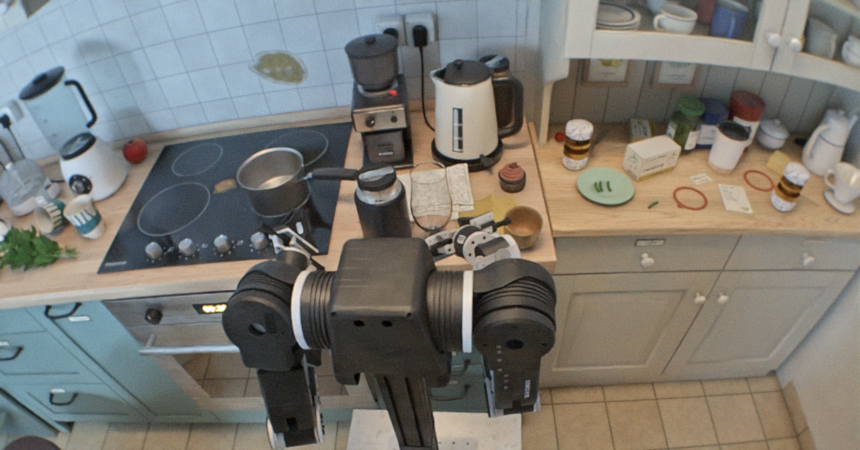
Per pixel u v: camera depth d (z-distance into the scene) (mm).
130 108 1295
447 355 621
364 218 949
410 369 598
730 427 1675
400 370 602
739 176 1195
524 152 1196
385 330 532
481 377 1428
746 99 1156
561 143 1306
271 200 1080
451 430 1259
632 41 893
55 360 1384
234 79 1249
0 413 1675
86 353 1341
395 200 920
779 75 1160
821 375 1488
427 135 1266
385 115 1061
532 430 1743
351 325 529
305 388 667
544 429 1741
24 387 1532
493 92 1070
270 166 1167
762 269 1237
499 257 694
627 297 1357
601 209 1148
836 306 1394
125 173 1280
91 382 1482
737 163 1226
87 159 1153
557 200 1175
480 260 697
